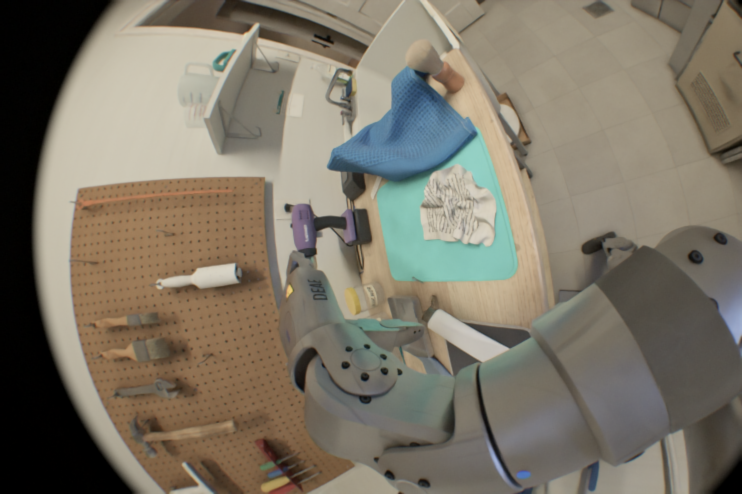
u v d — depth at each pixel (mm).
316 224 392
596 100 544
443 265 300
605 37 363
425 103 273
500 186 216
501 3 681
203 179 264
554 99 705
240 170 359
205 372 175
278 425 242
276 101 444
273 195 430
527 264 199
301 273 124
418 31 488
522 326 204
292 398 305
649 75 288
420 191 324
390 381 64
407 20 431
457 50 222
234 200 329
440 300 315
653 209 444
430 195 277
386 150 310
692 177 268
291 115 487
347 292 422
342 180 518
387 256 431
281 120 460
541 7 519
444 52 608
